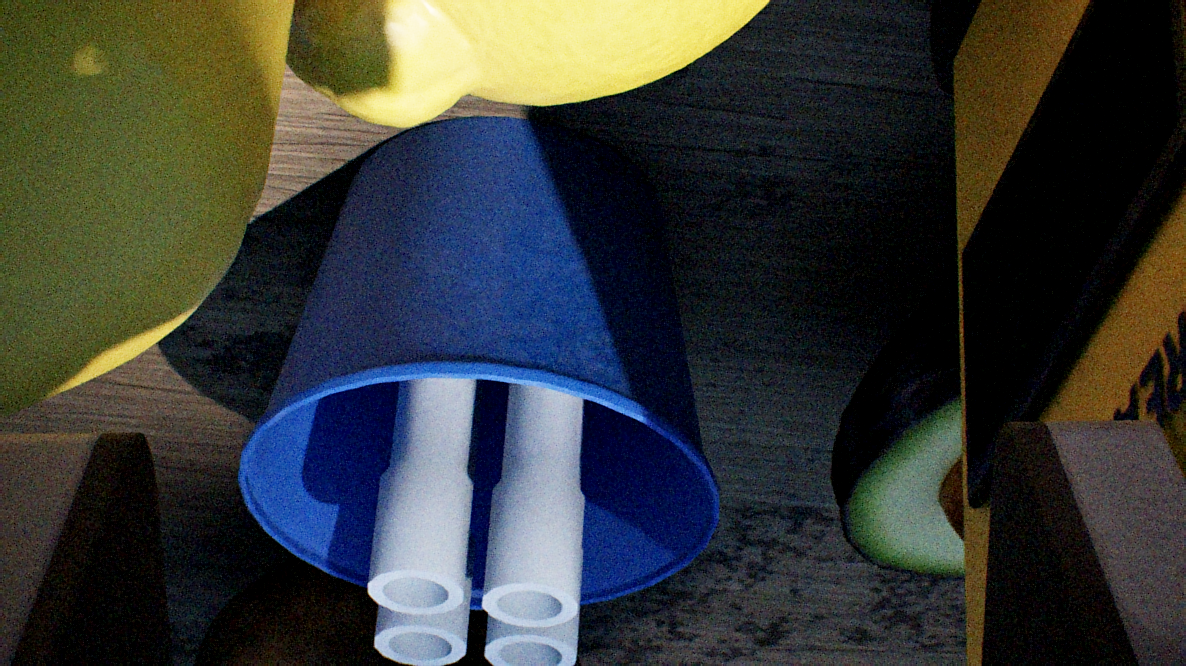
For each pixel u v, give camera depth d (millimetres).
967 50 352
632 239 401
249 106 210
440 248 386
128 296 209
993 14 340
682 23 277
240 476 395
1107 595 100
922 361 403
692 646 563
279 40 218
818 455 490
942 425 403
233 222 214
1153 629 98
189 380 479
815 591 537
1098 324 276
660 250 409
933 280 438
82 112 194
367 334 379
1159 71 258
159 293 213
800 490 502
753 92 397
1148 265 262
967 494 312
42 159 194
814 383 468
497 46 273
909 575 529
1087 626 98
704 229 429
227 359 472
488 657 396
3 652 97
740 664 569
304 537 417
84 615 102
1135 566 102
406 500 379
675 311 406
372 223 398
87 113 194
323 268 404
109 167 198
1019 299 299
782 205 422
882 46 386
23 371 206
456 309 377
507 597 384
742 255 435
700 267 439
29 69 190
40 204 195
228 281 450
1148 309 260
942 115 400
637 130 407
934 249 430
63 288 202
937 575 444
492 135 402
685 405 391
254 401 485
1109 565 102
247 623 489
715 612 548
